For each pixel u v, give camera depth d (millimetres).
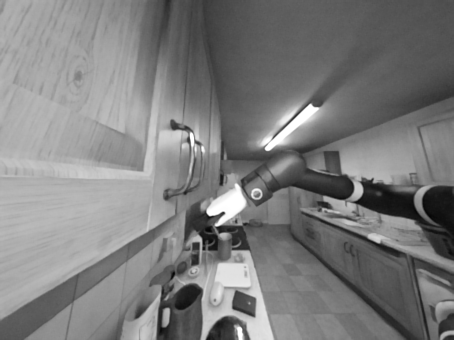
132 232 117
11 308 53
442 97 1074
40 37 60
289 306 1290
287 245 2528
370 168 1685
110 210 96
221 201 269
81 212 77
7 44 52
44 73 62
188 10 263
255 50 698
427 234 935
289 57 736
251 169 4180
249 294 576
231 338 349
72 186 73
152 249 577
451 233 229
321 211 2158
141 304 429
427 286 903
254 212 3946
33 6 58
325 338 1028
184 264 718
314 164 2416
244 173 4153
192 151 186
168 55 181
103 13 90
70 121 73
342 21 570
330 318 1179
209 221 257
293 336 1040
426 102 1142
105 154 97
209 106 529
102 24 89
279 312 1230
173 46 196
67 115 72
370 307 1285
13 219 53
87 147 84
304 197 2527
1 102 52
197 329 369
